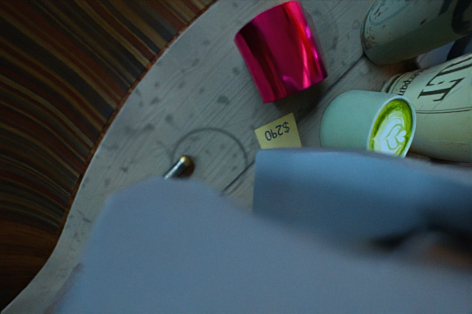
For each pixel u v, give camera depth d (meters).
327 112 0.159
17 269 1.103
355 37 0.139
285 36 0.085
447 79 0.108
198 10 0.629
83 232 0.187
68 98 0.670
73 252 0.200
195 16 0.644
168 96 0.142
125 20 0.583
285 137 0.177
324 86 0.160
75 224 0.180
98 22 0.564
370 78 0.162
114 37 0.605
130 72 0.701
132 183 0.171
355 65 0.155
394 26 0.107
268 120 0.167
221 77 0.142
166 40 0.670
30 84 0.613
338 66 0.152
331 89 0.162
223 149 0.172
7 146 0.706
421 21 0.096
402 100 0.108
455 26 0.092
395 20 0.105
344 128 0.137
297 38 0.085
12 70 0.589
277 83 0.105
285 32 0.084
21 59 0.578
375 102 0.112
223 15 0.118
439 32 0.096
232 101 0.153
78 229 0.184
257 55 0.099
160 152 0.162
